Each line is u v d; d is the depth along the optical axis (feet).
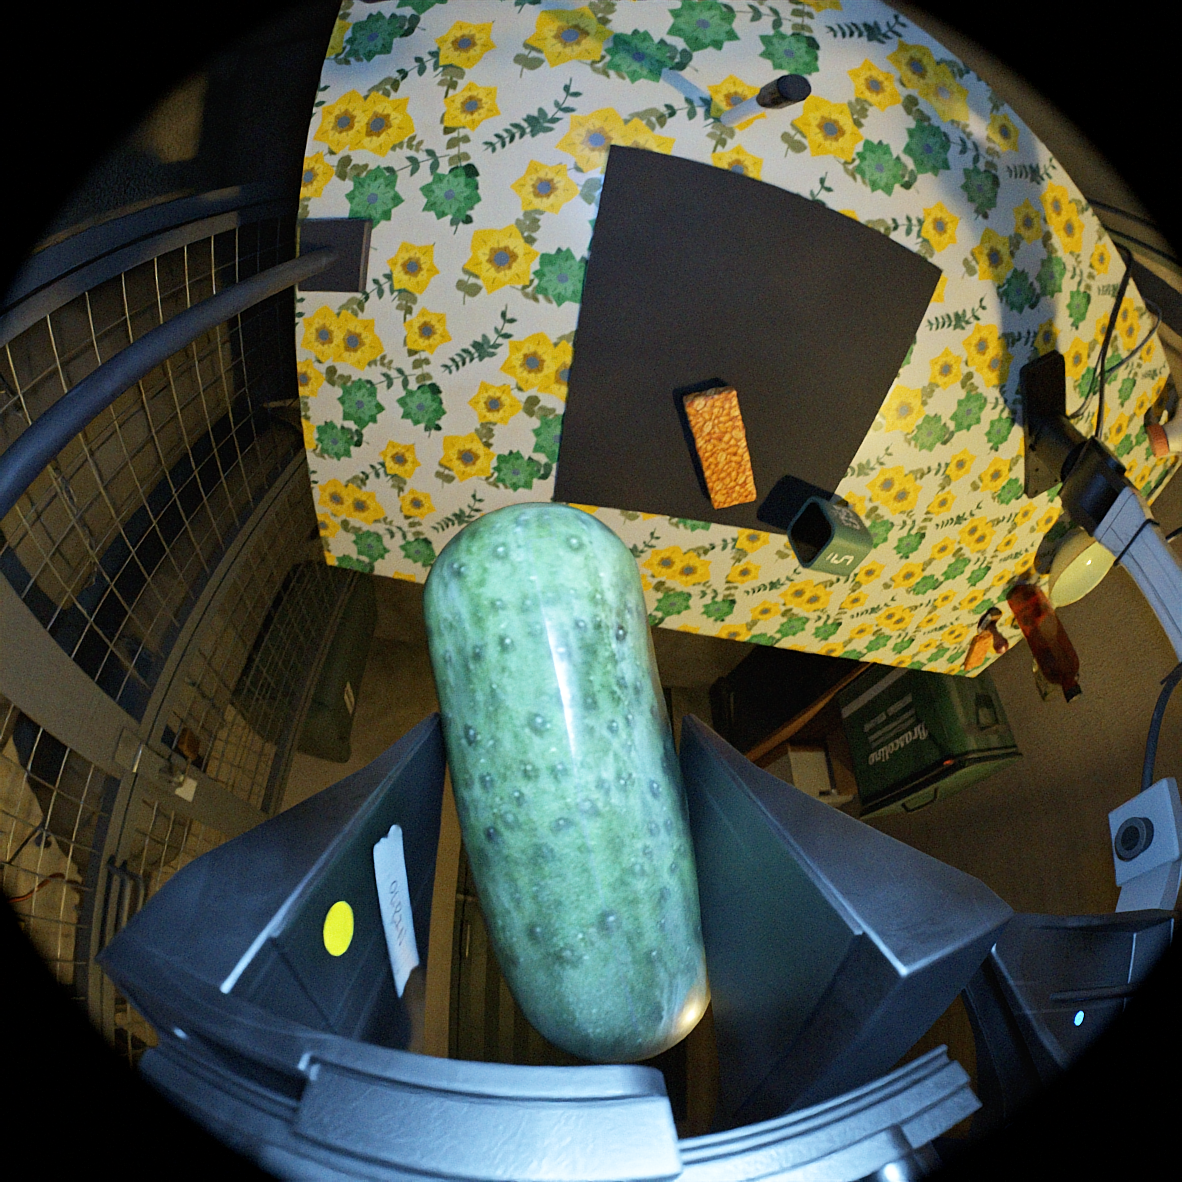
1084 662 2.589
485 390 1.120
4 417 0.387
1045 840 2.450
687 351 1.027
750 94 0.494
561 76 0.486
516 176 0.682
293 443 2.909
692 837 0.288
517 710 0.263
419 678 6.035
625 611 0.310
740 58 0.420
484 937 4.219
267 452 2.680
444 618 0.294
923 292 0.797
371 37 0.316
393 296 0.886
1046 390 0.884
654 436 1.229
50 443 0.206
